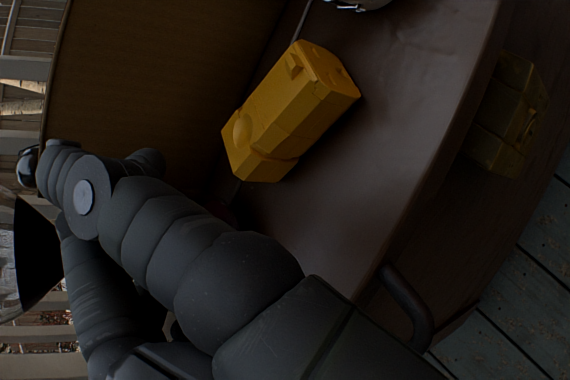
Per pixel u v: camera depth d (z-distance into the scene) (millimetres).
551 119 275
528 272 492
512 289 513
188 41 184
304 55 144
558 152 387
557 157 398
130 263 55
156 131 211
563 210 446
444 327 431
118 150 204
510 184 274
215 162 253
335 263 168
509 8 107
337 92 142
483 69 117
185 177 247
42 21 2902
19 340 600
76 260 69
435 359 622
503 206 296
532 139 174
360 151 158
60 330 680
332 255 169
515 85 133
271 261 51
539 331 458
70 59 151
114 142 199
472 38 113
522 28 149
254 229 218
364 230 155
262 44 210
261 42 209
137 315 63
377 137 151
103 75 169
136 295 70
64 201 63
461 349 579
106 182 58
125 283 69
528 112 149
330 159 172
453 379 580
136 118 198
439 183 143
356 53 159
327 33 174
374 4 141
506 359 500
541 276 471
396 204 143
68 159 66
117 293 64
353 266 159
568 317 416
